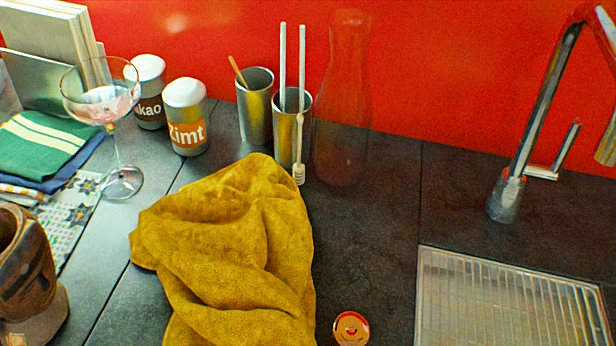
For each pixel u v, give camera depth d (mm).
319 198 694
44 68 747
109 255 612
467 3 643
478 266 636
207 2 746
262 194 660
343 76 762
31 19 715
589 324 598
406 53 710
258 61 787
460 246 639
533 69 673
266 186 650
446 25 669
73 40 711
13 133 743
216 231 578
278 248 590
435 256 646
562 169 753
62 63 729
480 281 641
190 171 726
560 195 712
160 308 561
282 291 504
